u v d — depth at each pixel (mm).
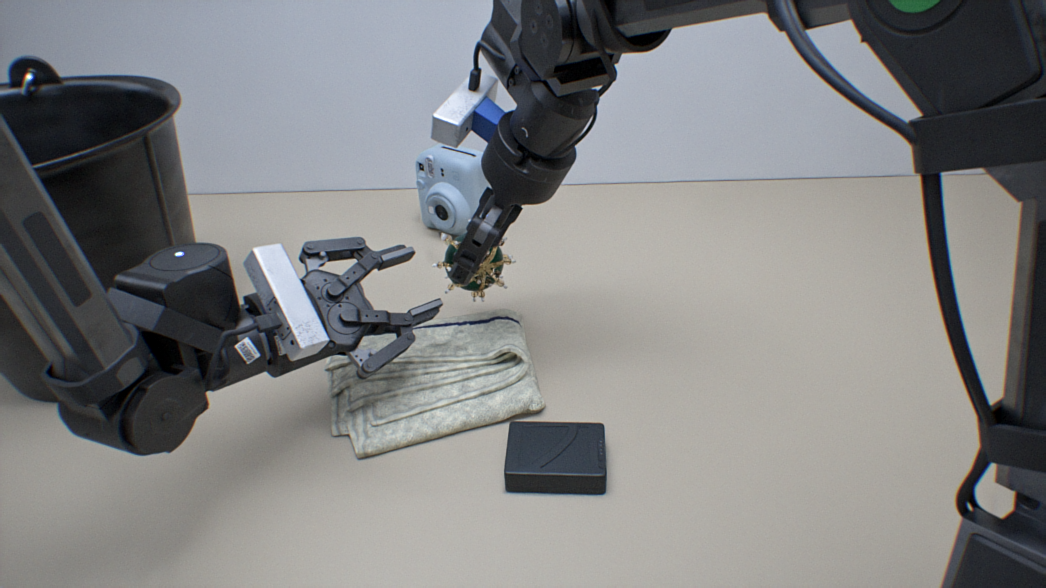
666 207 990
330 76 985
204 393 491
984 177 1025
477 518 548
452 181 884
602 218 971
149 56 978
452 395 642
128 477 602
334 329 583
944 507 536
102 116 758
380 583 503
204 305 490
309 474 595
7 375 674
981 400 269
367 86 992
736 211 970
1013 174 237
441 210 904
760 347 712
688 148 1029
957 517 528
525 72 517
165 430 462
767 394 653
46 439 647
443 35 946
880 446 592
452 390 648
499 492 569
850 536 518
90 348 410
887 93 969
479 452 607
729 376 677
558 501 558
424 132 1030
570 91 498
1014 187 240
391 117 1018
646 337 736
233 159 1068
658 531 530
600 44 429
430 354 677
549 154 546
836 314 754
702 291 804
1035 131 215
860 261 844
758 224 935
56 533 555
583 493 561
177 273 472
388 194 1072
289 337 498
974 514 289
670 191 1034
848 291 791
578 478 551
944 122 233
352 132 1034
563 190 1054
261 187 1095
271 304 504
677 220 955
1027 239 247
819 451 590
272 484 587
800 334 728
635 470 582
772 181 1047
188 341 476
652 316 767
